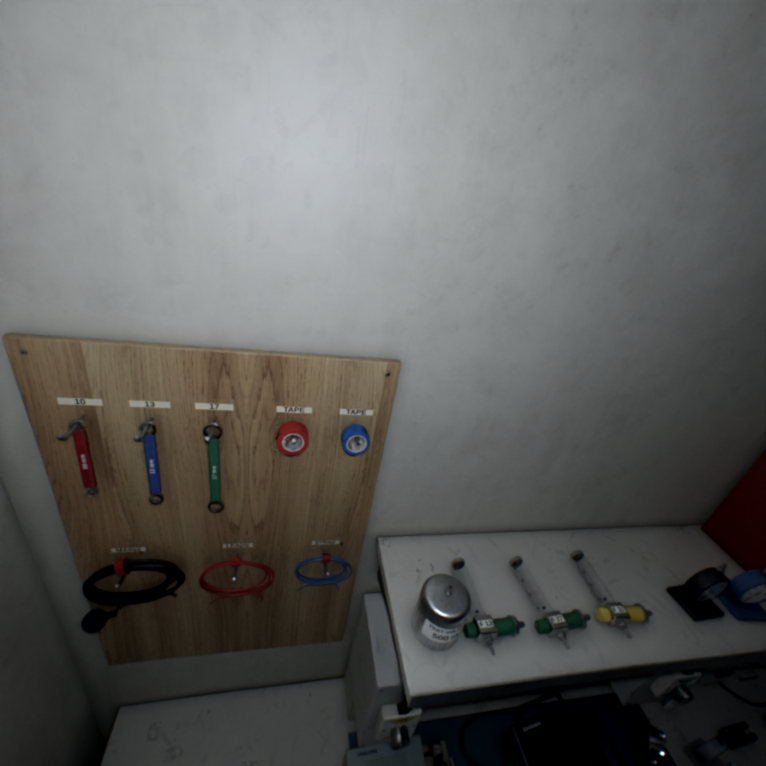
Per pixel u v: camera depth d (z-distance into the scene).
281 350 0.600
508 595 0.784
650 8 0.463
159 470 0.625
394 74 0.451
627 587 0.847
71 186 0.452
